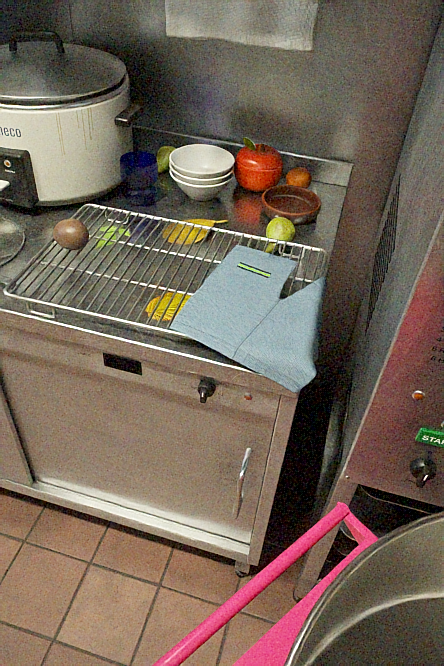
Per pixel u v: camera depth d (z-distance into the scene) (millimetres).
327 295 1628
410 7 1100
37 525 1557
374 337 898
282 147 1367
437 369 703
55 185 1136
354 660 552
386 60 1175
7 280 961
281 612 1420
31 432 1278
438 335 668
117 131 1160
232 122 1361
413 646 565
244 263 1024
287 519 1617
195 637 573
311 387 1909
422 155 836
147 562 1496
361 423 816
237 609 599
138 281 968
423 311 651
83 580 1453
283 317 913
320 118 1294
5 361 1115
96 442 1225
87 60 1128
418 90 1195
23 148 1074
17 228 1134
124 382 1049
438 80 859
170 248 1052
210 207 1247
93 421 1171
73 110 1052
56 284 1002
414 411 765
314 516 1455
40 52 1115
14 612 1381
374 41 1157
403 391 745
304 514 1632
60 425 1220
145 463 1225
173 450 1157
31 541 1522
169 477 1235
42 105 1028
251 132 1364
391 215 1091
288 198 1287
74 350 982
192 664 1318
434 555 536
